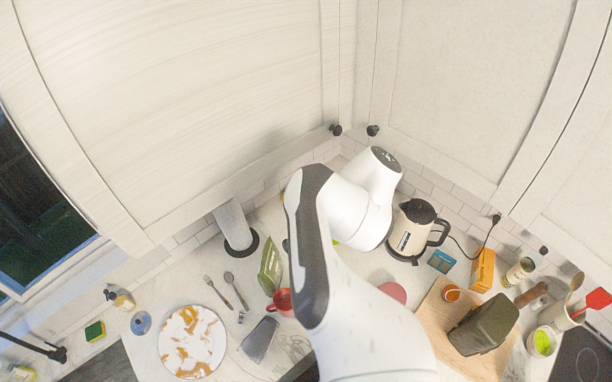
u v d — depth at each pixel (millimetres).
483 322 486
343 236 360
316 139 650
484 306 562
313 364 1373
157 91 324
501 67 335
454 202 933
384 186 373
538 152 347
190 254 967
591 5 148
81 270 725
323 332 197
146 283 867
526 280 762
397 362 154
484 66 360
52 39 174
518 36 279
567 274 602
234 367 659
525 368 533
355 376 159
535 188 381
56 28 171
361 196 358
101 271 728
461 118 458
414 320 199
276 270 787
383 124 631
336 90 597
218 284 872
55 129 230
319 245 249
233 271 910
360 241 361
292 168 1163
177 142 396
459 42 370
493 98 379
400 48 475
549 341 541
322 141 673
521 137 370
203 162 458
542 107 304
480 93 396
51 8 151
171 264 930
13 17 116
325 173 347
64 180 269
